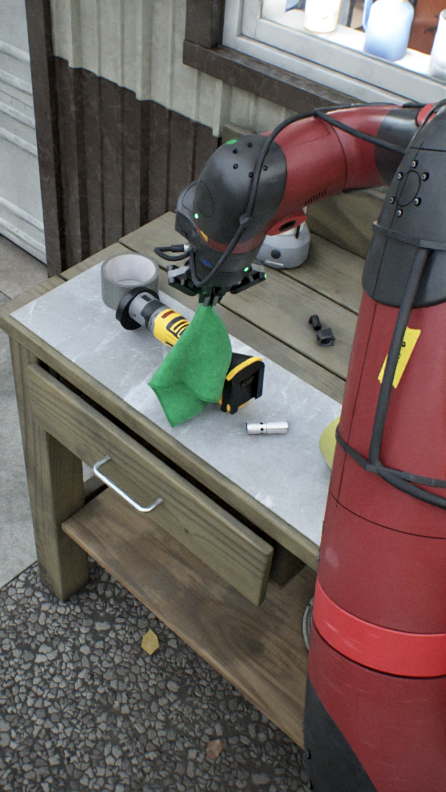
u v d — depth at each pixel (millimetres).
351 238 1621
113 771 1760
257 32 1633
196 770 1762
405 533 502
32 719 1839
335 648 548
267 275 1589
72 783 1743
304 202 875
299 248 1571
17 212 2958
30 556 2139
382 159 799
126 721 1836
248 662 1608
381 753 541
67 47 2035
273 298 1539
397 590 512
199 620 1671
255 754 1787
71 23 1954
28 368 1467
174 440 1289
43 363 1518
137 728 1825
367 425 509
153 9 1773
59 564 1934
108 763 1772
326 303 1529
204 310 1172
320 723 571
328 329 1442
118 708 1857
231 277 1013
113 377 1384
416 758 537
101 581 2089
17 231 3023
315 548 1149
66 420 1455
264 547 1199
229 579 1303
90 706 1860
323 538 559
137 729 1824
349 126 857
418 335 477
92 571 2109
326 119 845
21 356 1545
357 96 1523
